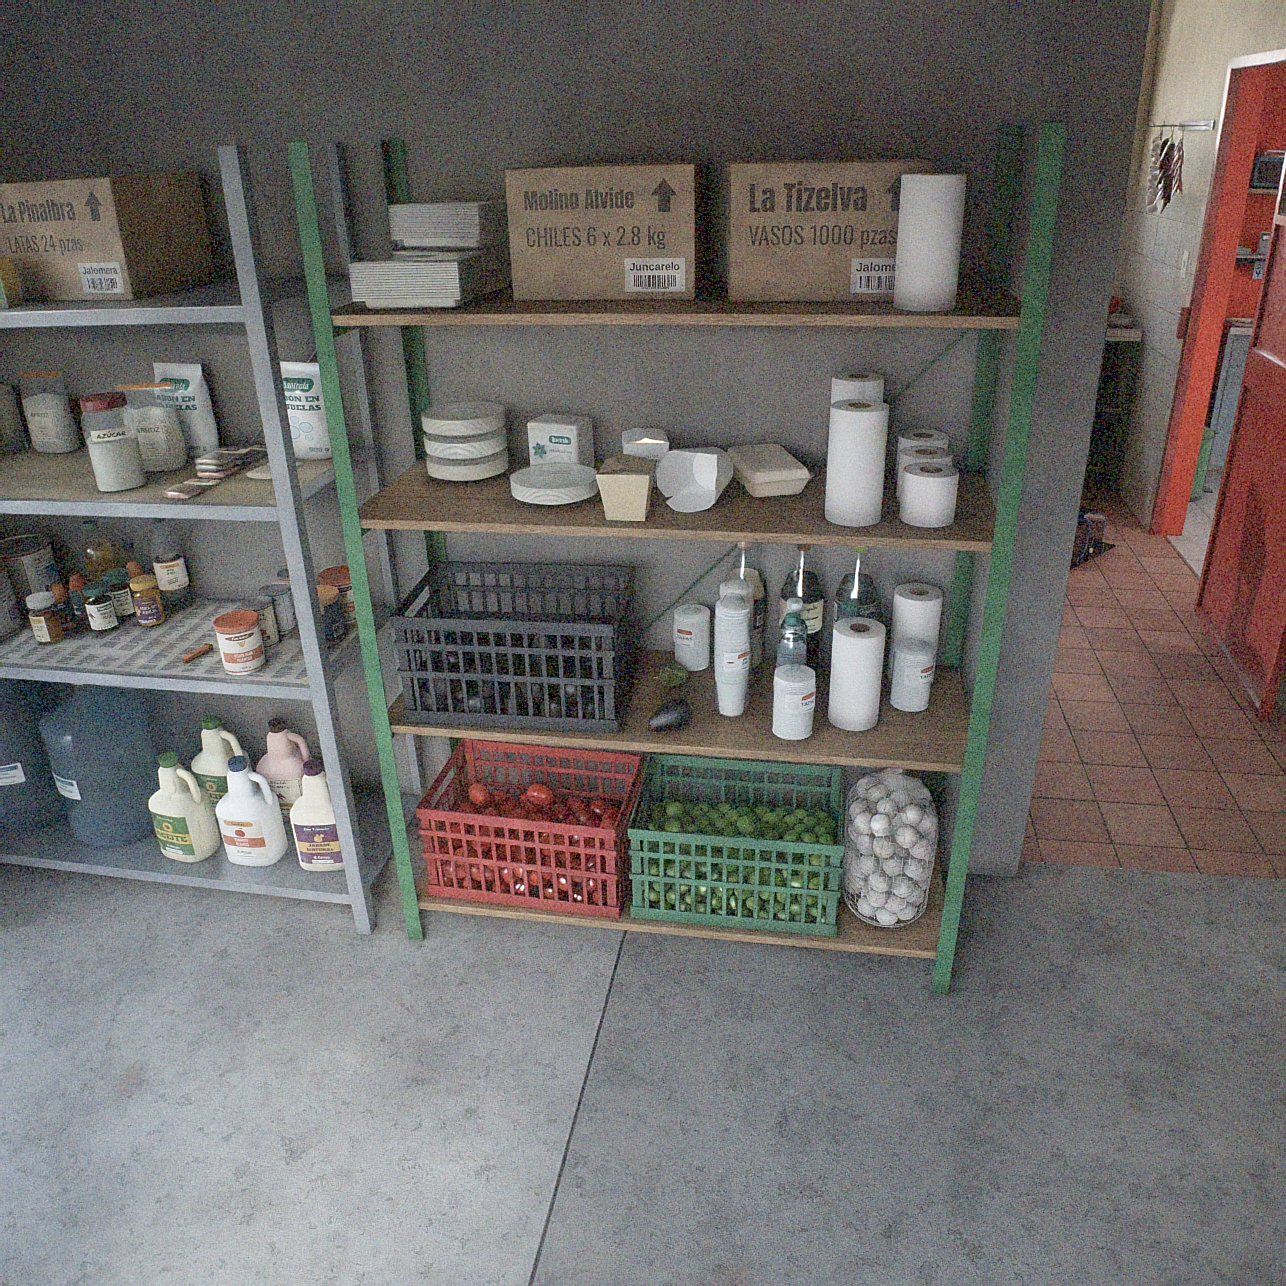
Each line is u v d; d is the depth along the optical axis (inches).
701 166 75.73
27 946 99.98
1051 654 95.28
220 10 82.89
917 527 76.69
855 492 75.93
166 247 83.44
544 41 80.10
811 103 78.89
